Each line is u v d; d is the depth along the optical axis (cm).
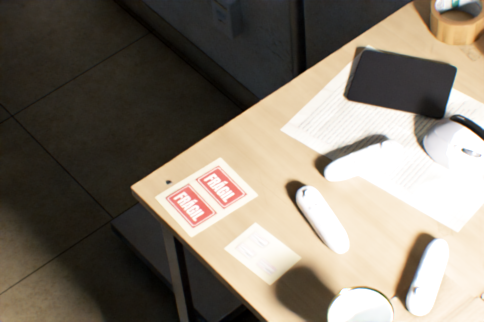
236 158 194.3
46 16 342.9
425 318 172.9
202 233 185.4
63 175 305.7
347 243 180.3
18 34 339.1
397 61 203.9
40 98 323.0
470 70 203.0
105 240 292.0
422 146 193.3
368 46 208.1
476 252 179.8
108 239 292.1
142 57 330.2
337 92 201.8
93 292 282.7
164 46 332.3
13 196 302.5
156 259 279.0
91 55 331.9
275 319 174.8
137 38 334.9
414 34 209.2
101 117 317.3
